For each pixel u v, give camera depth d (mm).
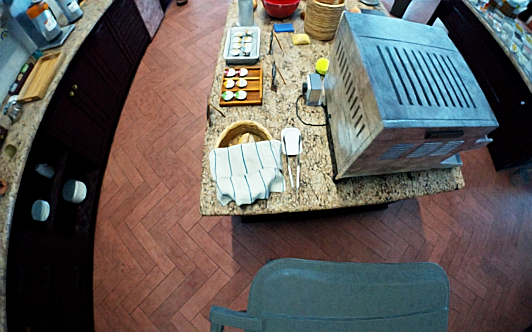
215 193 825
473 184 2023
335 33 1315
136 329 1094
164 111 1966
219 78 1080
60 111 1050
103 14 1382
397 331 441
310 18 1194
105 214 1448
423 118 475
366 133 539
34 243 714
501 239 1761
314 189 884
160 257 1398
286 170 906
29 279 597
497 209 1917
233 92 1035
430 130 486
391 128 455
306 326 429
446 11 2722
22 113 809
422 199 1884
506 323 1334
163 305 1235
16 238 596
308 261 544
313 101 1055
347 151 677
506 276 1574
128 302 1180
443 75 562
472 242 1729
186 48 2382
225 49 1094
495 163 2156
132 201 1547
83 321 890
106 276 1226
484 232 1785
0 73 756
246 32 1159
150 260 1371
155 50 2327
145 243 1421
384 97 486
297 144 956
